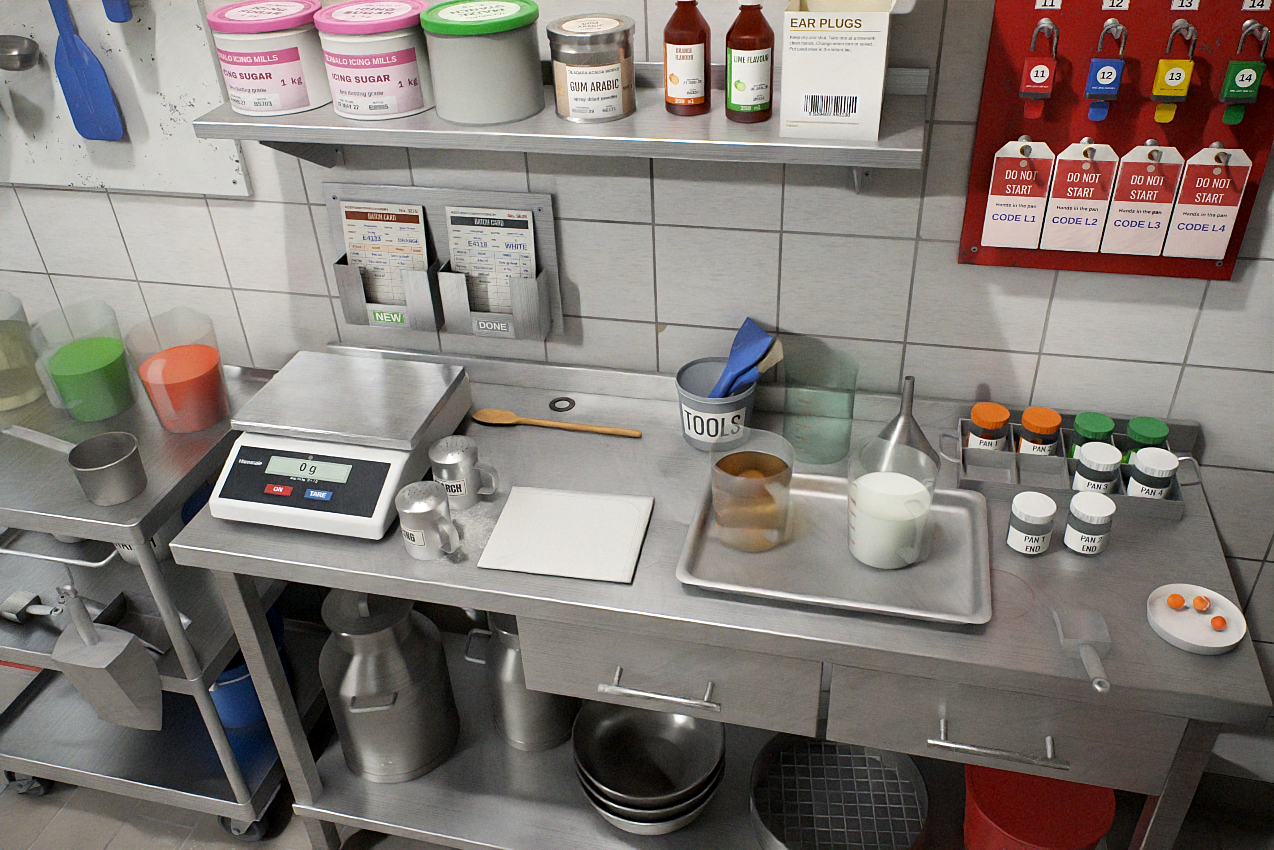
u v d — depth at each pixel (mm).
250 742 2083
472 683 2128
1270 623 1748
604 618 1382
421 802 1898
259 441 1584
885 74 1305
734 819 1838
